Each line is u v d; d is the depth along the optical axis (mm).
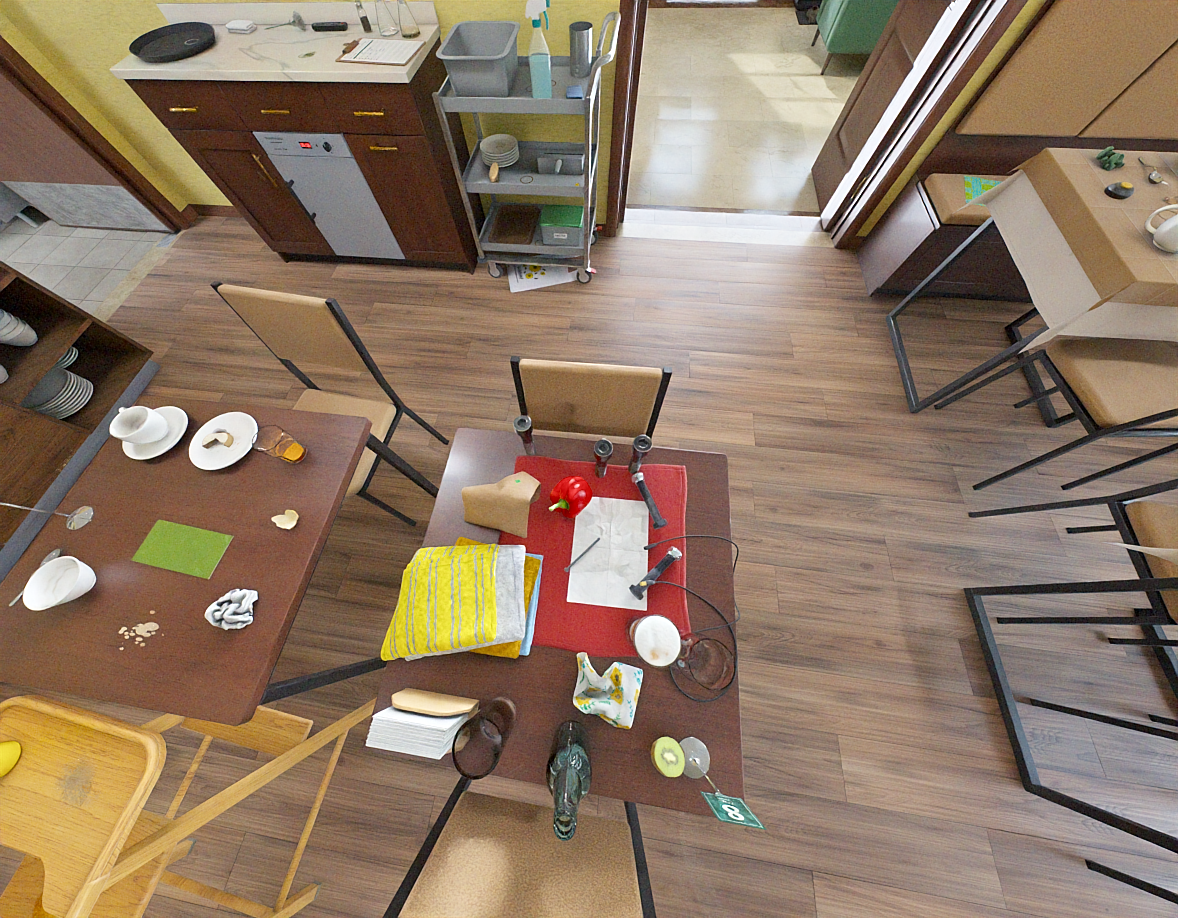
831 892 1045
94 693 663
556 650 663
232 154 1703
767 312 1966
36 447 1522
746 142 2651
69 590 692
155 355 2005
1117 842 1065
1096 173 1166
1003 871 1050
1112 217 1078
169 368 1962
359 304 2109
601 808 1141
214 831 1153
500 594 667
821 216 2258
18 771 636
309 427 884
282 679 1324
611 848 601
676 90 3007
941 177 1653
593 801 1149
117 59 1779
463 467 823
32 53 1771
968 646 1285
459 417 1762
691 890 1058
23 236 2510
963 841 1079
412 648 636
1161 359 1210
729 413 1714
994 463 1562
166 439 873
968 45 1411
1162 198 1104
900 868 1060
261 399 1852
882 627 1320
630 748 599
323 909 1071
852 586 1381
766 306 1984
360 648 1356
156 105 1550
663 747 571
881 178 1816
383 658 662
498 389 1822
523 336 1961
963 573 1385
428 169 1642
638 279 2108
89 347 1883
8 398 1457
